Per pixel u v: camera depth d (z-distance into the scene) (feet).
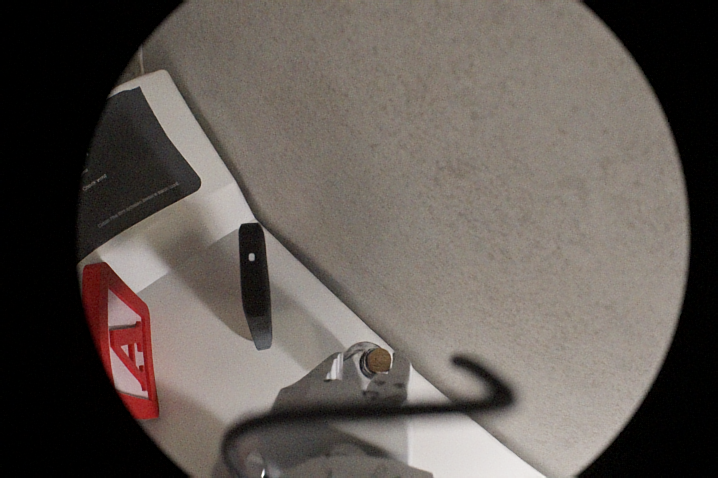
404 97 0.440
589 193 0.350
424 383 0.901
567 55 0.280
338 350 0.868
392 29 0.385
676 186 0.270
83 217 0.617
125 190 0.711
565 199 0.375
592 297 0.428
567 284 0.445
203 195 0.868
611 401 0.514
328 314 0.922
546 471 0.884
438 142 0.450
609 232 0.359
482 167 0.428
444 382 0.931
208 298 0.815
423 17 0.350
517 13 0.285
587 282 0.420
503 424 0.857
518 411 0.757
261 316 0.501
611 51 0.247
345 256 0.851
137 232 0.726
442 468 0.763
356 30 0.418
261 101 0.672
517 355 0.623
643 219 0.320
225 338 0.772
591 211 0.361
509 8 0.286
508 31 0.303
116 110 0.701
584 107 0.300
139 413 0.474
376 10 0.381
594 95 0.286
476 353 0.719
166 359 0.683
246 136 0.812
